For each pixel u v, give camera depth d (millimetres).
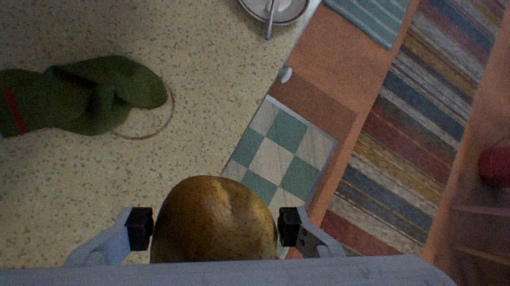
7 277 97
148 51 373
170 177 364
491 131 1831
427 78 1707
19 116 319
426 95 1690
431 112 1687
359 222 1453
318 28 1515
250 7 412
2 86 317
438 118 1699
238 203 154
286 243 157
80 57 348
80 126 336
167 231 143
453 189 1677
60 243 320
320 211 1398
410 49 1692
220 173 384
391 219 1515
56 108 328
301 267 114
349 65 1549
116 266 107
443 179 1657
